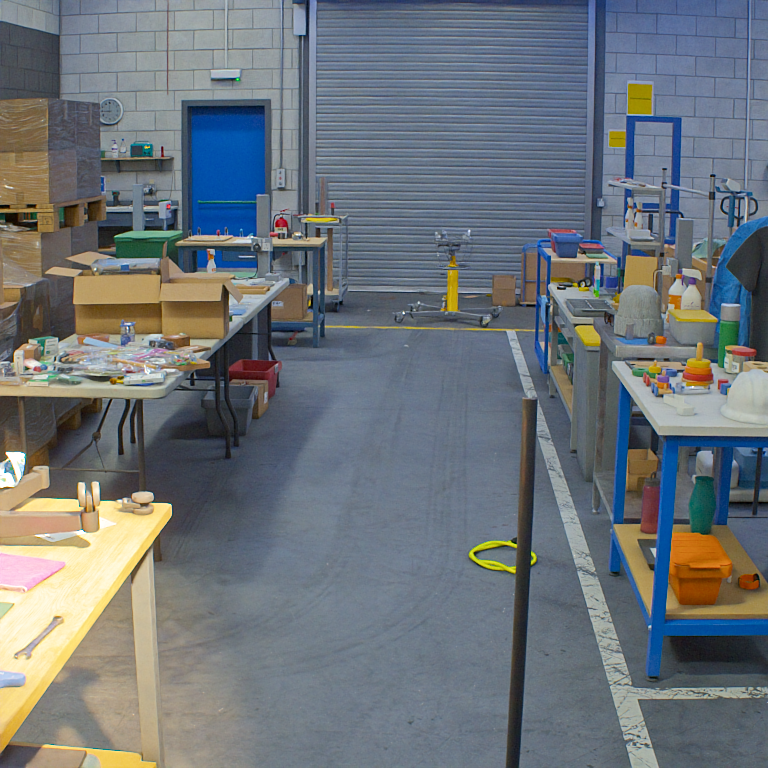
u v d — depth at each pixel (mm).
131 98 12917
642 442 6626
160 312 5654
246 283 7687
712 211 6125
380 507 5432
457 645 3925
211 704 3475
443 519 5263
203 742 3240
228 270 13385
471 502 5514
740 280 4545
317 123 12787
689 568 3621
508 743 2547
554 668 3740
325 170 12884
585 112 12567
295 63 12726
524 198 12799
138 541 2406
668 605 3689
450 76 12590
